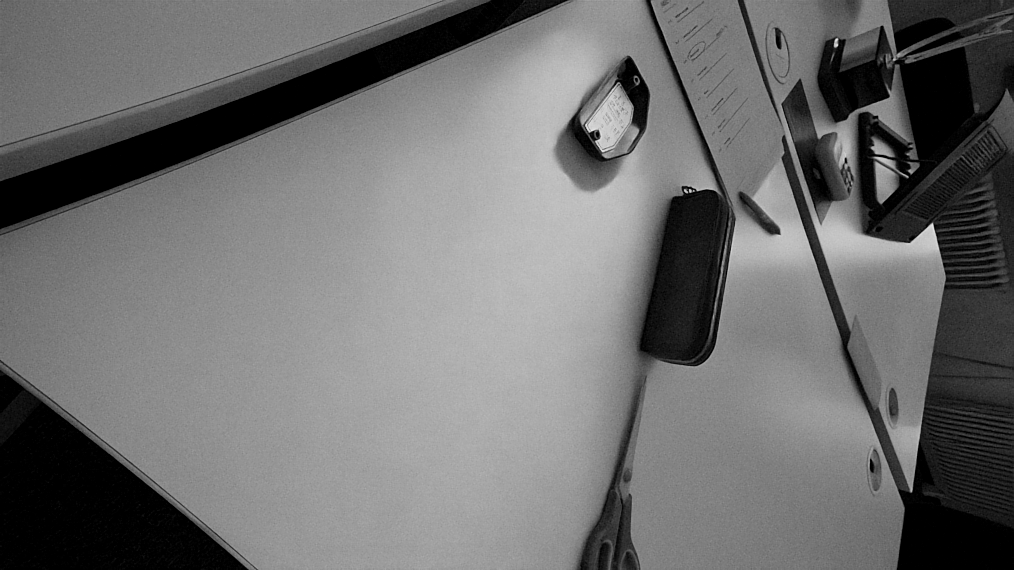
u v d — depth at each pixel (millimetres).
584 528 347
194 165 203
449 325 282
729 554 482
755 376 551
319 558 226
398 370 259
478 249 299
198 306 201
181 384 196
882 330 884
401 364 260
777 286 610
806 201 677
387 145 263
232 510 205
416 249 271
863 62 694
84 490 684
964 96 1108
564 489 336
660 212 441
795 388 626
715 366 491
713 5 523
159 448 190
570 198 360
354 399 242
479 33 511
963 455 3477
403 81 272
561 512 333
